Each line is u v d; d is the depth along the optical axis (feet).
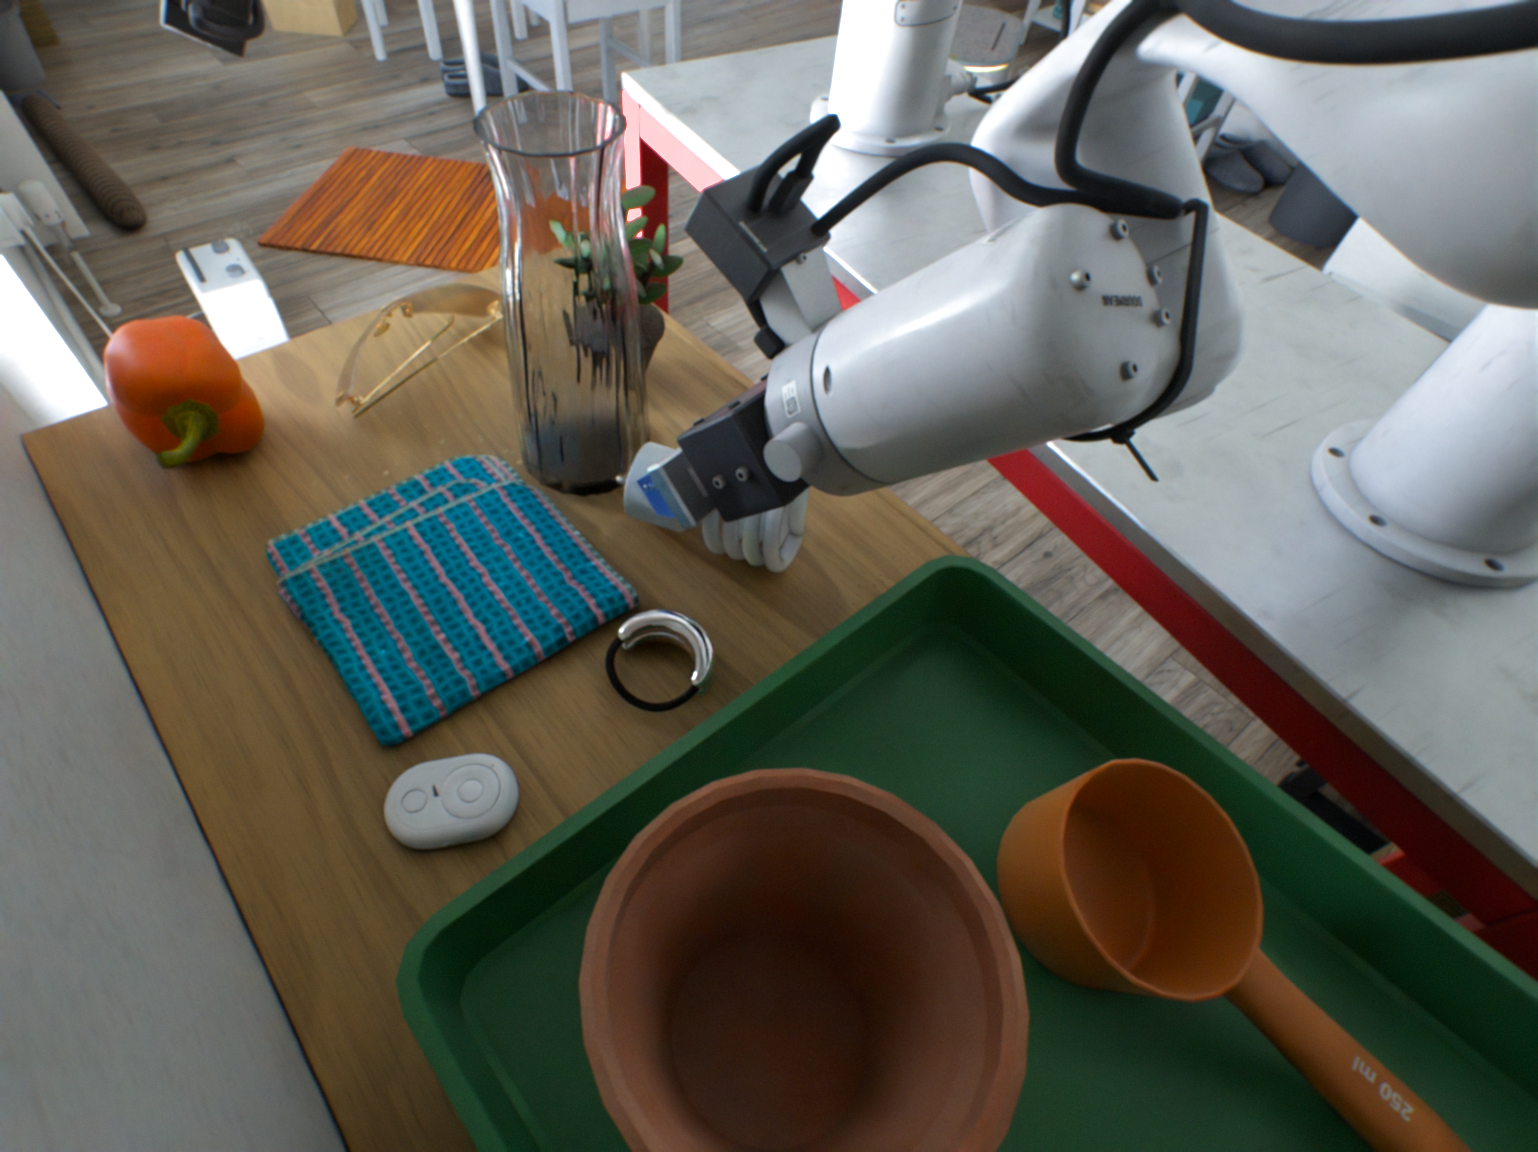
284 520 1.588
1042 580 5.108
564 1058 1.047
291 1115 0.892
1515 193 0.553
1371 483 1.504
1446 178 0.580
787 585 1.542
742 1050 1.034
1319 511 1.536
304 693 1.360
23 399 4.575
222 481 1.644
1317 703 1.322
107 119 8.265
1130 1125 1.029
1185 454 1.618
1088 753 1.345
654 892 0.881
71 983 0.627
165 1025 0.733
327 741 1.309
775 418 1.121
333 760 1.290
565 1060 1.046
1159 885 1.185
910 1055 0.911
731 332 6.532
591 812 1.104
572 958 1.121
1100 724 1.330
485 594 1.452
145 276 6.673
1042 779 1.313
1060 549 5.272
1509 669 1.332
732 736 1.228
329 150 8.098
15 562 1.143
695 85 2.586
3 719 0.794
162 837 1.033
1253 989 1.000
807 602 1.520
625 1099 0.703
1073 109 0.821
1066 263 0.807
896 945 0.962
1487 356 1.298
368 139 8.273
